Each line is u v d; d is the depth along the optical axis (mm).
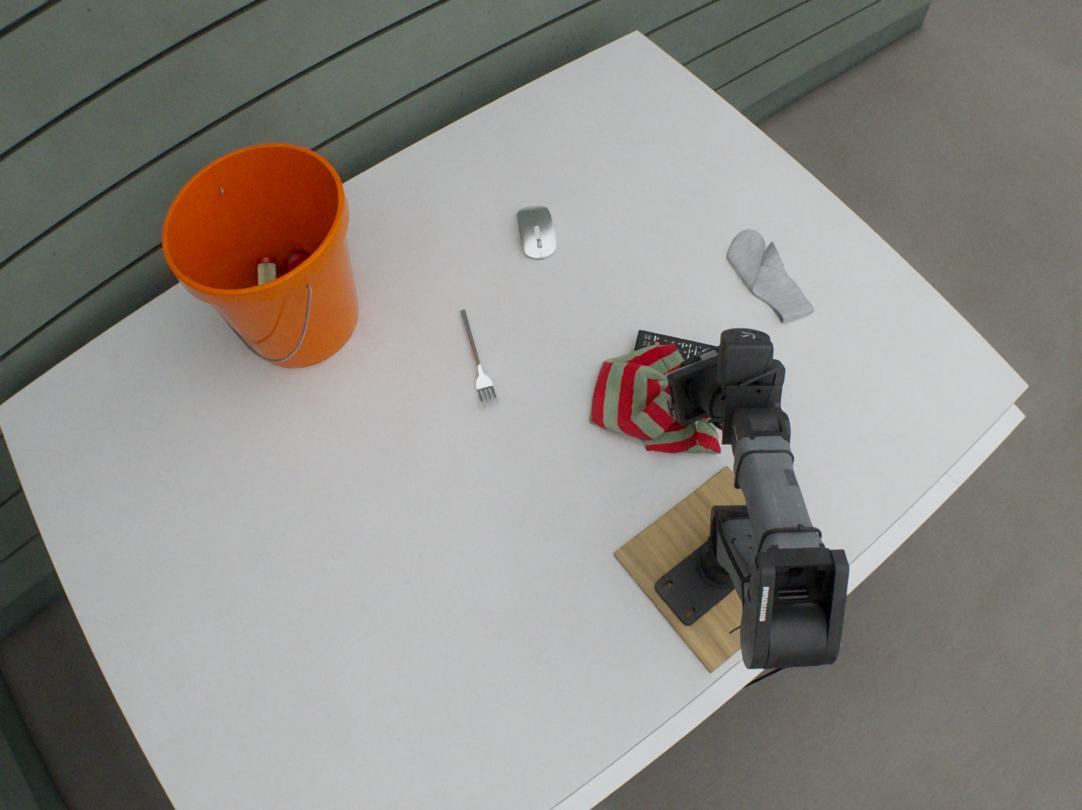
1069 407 2051
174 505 1162
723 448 1191
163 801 1645
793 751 1693
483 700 1039
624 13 1652
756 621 721
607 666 1057
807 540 741
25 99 936
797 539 743
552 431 1208
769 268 1317
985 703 1713
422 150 1454
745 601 767
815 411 1215
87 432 1216
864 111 2539
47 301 1213
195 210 1109
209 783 984
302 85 1264
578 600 1097
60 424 1223
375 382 1247
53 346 1290
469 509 1157
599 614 1088
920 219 2336
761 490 808
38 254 1136
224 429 1216
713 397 1006
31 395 1247
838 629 721
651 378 1200
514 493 1166
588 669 1056
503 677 1053
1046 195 2392
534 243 1334
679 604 1074
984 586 1841
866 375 1241
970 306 2198
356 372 1255
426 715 1031
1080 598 1811
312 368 1260
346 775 995
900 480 1163
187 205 1090
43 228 1109
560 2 1505
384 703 1038
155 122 1122
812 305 1298
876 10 2390
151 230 1271
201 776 988
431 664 1061
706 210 1384
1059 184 2417
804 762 1681
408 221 1382
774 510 782
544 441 1201
